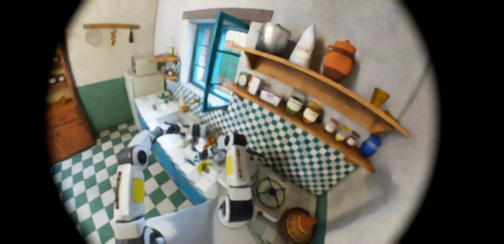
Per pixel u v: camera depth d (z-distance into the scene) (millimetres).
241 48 622
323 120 689
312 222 501
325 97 628
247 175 405
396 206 198
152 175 1307
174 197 1198
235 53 873
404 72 300
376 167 431
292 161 908
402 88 332
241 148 465
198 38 1239
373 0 262
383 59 362
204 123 1355
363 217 326
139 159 279
